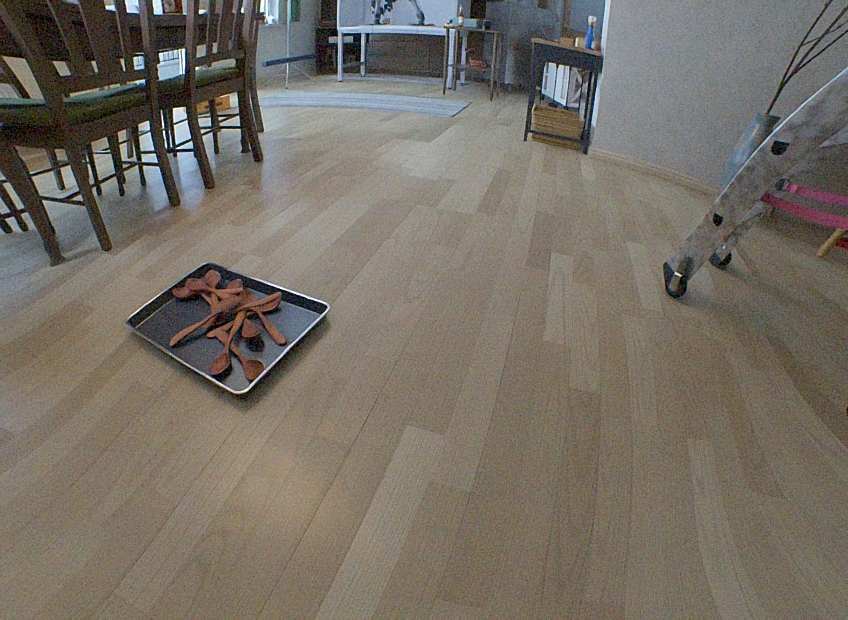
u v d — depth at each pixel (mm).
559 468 639
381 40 5129
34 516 470
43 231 1014
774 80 1621
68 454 558
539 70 4355
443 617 434
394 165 1838
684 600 424
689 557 471
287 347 852
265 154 1976
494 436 695
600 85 2056
